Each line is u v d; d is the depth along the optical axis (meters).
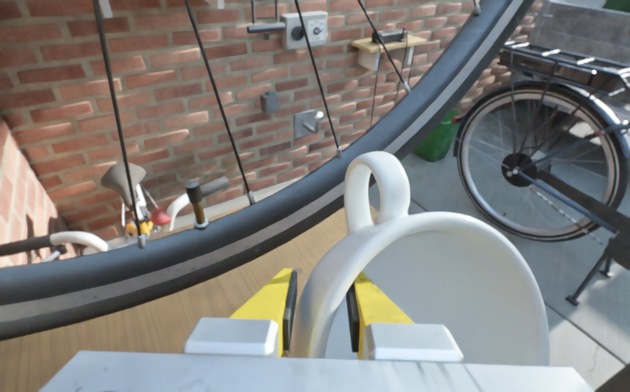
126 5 1.133
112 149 1.356
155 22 1.200
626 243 1.196
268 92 1.554
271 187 1.893
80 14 1.086
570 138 2.428
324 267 0.126
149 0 1.158
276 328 0.082
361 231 0.132
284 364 0.064
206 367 0.063
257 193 1.848
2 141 1.041
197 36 0.176
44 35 1.065
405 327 0.081
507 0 0.251
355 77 1.812
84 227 1.472
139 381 0.060
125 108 1.303
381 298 0.105
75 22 1.087
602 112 1.170
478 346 0.158
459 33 0.259
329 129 1.918
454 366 0.064
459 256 0.154
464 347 0.163
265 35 1.373
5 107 1.109
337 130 1.950
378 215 0.128
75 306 0.196
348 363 0.064
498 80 2.541
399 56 1.792
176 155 1.516
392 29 1.684
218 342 0.075
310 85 1.690
